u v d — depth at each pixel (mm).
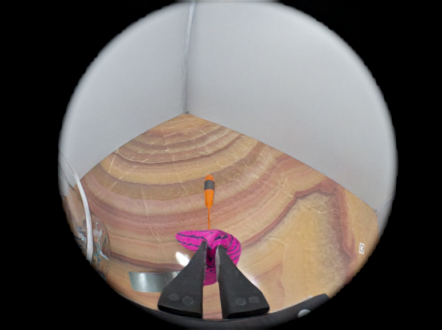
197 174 394
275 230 284
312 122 390
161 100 540
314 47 206
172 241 235
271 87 404
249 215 313
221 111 600
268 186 392
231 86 488
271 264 216
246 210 324
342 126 315
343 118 297
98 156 342
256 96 461
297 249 241
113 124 364
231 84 482
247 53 354
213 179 358
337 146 368
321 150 424
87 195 234
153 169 383
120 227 217
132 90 367
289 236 271
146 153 434
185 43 405
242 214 314
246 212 319
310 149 455
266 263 219
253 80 422
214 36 347
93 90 197
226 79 477
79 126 203
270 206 338
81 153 248
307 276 177
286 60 302
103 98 260
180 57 461
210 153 475
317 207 341
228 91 512
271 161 485
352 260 165
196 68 506
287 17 163
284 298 140
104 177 311
